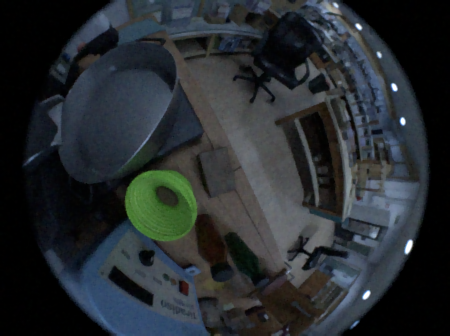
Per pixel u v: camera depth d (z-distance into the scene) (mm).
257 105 1258
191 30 503
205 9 403
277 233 1433
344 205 808
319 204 1324
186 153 236
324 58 1561
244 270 297
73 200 70
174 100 133
